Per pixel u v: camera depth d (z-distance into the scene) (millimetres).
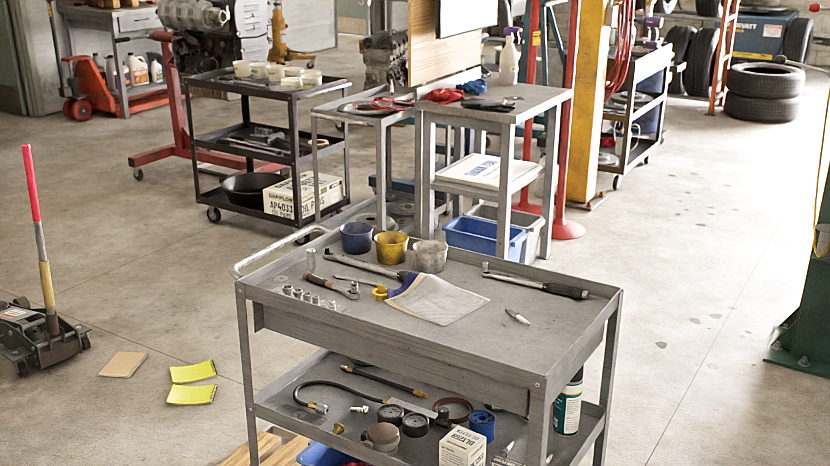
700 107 7518
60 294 3927
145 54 7914
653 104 5509
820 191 5359
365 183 5475
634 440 2884
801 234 4668
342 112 4038
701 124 6946
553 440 2091
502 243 3820
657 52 5334
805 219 4888
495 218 4370
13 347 3369
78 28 7232
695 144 6378
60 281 4060
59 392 3150
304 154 4451
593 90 4794
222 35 5007
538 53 7957
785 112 6935
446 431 2124
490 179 3920
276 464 2610
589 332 1849
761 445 2860
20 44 6850
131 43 7748
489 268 2210
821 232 3101
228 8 4838
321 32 10147
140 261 4287
